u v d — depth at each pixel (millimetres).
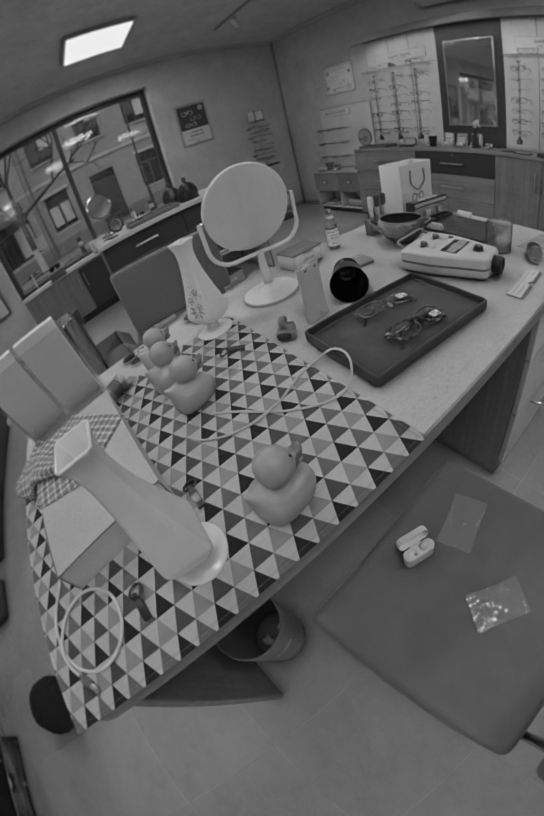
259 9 1763
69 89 1695
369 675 769
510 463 1196
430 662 440
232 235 658
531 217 2239
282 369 570
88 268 2733
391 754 590
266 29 2342
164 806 424
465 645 450
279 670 797
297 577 1013
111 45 1335
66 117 1910
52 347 489
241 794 499
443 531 603
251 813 453
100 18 900
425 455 1285
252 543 357
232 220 634
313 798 500
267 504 343
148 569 339
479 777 498
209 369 606
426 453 1290
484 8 1422
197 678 474
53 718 493
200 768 550
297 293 768
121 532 350
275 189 644
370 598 534
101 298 2992
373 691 733
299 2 1789
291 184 4365
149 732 616
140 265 987
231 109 3147
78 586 309
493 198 2368
